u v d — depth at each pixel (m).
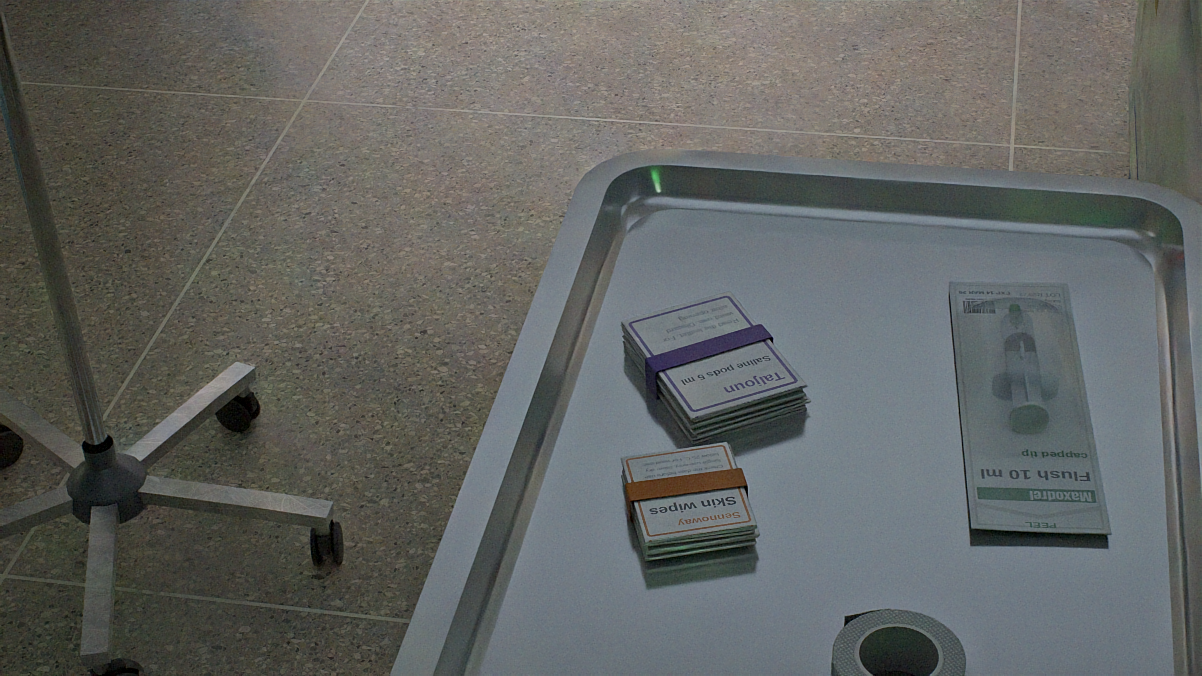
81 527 2.337
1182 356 0.939
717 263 1.038
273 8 3.421
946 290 1.009
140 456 2.273
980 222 1.055
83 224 2.880
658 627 0.824
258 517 2.214
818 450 0.911
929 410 0.932
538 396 0.927
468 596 0.822
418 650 0.790
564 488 0.897
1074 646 0.805
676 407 0.923
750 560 0.854
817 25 3.288
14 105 1.939
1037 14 3.287
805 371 0.960
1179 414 0.913
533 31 3.312
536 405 0.923
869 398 0.941
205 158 3.018
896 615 0.786
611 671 0.805
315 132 3.069
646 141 3.006
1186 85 1.471
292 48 3.298
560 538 0.870
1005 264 1.026
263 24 3.374
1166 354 0.956
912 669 0.791
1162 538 0.854
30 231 2.871
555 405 0.942
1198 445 0.872
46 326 2.675
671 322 0.970
